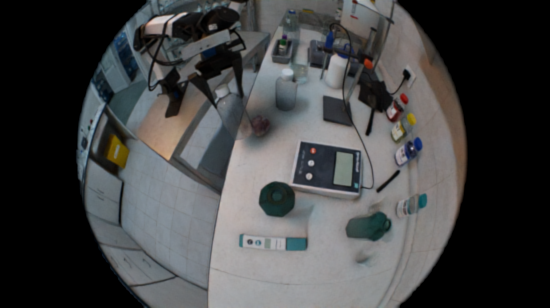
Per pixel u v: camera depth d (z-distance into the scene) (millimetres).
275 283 310
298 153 405
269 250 349
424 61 218
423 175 322
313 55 537
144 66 1563
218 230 367
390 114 466
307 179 374
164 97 596
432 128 274
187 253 1057
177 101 563
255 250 349
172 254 1033
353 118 489
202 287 920
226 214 384
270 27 1327
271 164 433
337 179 359
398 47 380
